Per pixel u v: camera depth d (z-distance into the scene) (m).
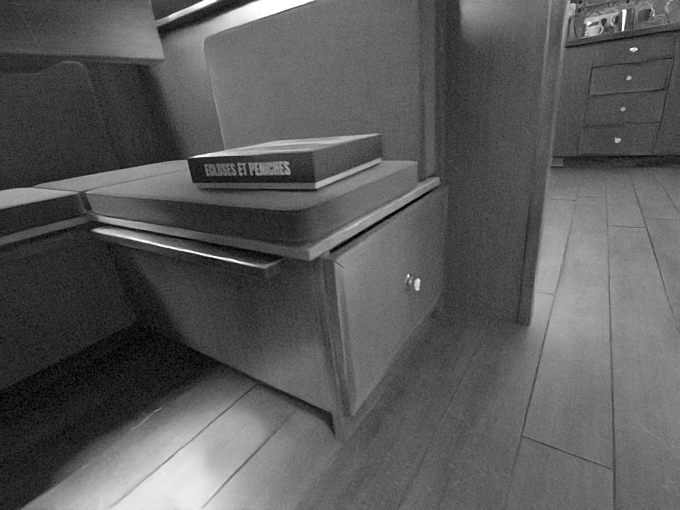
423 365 0.833
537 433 0.634
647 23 2.371
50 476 0.648
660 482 0.533
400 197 0.717
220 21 1.082
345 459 0.625
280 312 0.610
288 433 0.689
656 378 0.724
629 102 2.412
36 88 1.085
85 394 0.850
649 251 1.272
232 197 0.583
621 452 0.585
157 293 0.864
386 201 0.671
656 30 2.199
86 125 1.208
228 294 0.683
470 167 0.869
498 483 0.558
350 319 0.566
